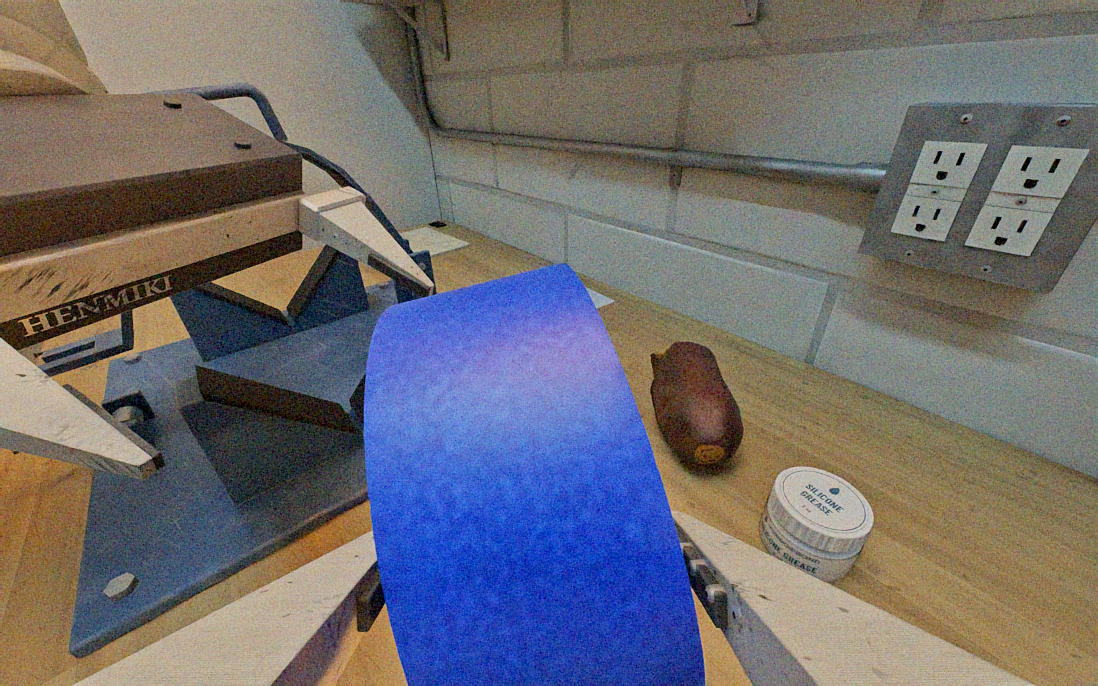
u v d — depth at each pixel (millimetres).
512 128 742
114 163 139
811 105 396
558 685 72
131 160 143
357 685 234
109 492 340
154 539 302
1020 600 258
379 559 69
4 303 120
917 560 281
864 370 438
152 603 264
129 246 141
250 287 726
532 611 69
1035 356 338
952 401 389
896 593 264
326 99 831
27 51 164
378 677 236
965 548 287
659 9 474
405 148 959
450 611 68
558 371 80
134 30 646
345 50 821
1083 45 273
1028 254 293
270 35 745
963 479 335
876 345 422
